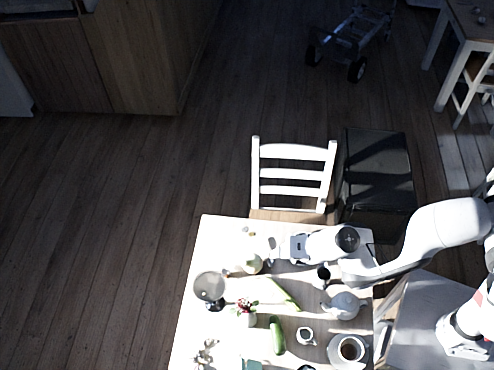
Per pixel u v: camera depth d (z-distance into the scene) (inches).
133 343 78.91
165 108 116.84
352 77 121.19
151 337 79.63
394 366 47.15
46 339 79.28
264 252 58.15
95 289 86.25
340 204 89.69
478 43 95.09
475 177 102.04
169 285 86.60
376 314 71.13
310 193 72.74
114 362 76.49
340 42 124.08
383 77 128.53
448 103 120.37
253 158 66.97
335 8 157.67
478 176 102.22
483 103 119.73
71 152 111.87
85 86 112.51
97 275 88.33
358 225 39.65
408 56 136.07
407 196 78.91
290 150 65.20
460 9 102.09
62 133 116.93
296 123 115.64
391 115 117.15
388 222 82.89
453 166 104.56
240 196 100.48
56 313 82.84
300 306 53.04
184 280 87.26
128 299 84.75
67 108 121.59
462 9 102.14
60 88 114.18
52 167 108.67
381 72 130.15
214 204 99.26
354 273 38.45
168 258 90.61
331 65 132.70
